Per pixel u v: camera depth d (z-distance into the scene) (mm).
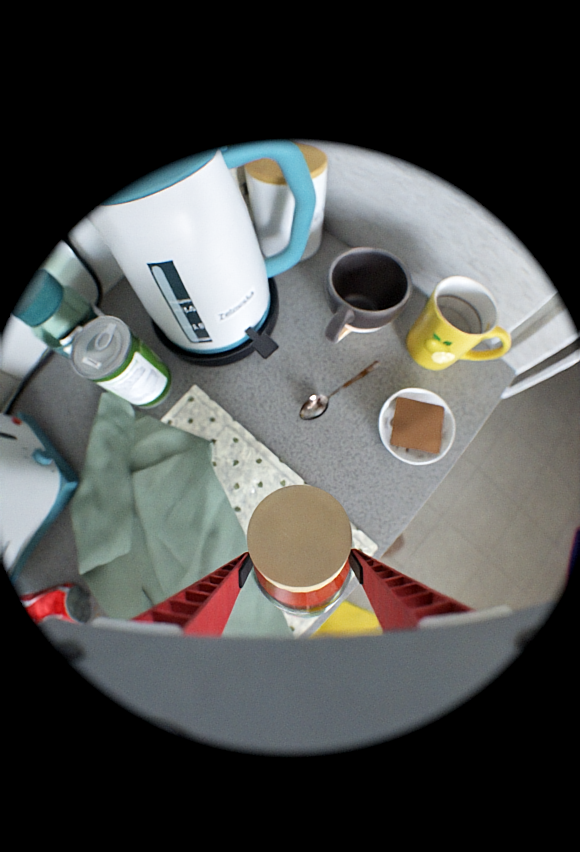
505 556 1161
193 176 166
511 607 1120
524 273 261
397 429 329
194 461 345
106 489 348
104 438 362
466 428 351
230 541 332
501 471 1225
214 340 332
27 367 378
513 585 1137
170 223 188
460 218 266
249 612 320
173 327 306
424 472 344
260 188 286
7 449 261
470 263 308
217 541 329
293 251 308
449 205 261
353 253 320
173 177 158
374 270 343
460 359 367
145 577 329
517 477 1217
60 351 300
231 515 336
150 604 319
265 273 322
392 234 354
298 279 395
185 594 101
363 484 345
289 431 359
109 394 368
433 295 280
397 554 1185
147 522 332
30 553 334
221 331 318
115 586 319
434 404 333
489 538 1178
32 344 361
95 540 319
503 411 1270
